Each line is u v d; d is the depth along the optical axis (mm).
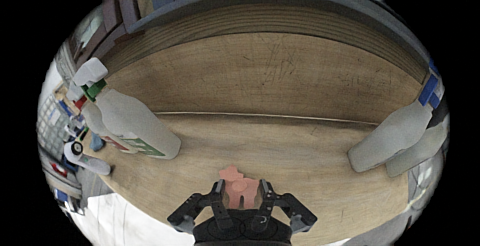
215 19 116
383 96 155
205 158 234
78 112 1221
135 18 76
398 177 114
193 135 276
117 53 149
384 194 108
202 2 58
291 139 243
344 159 194
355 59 122
